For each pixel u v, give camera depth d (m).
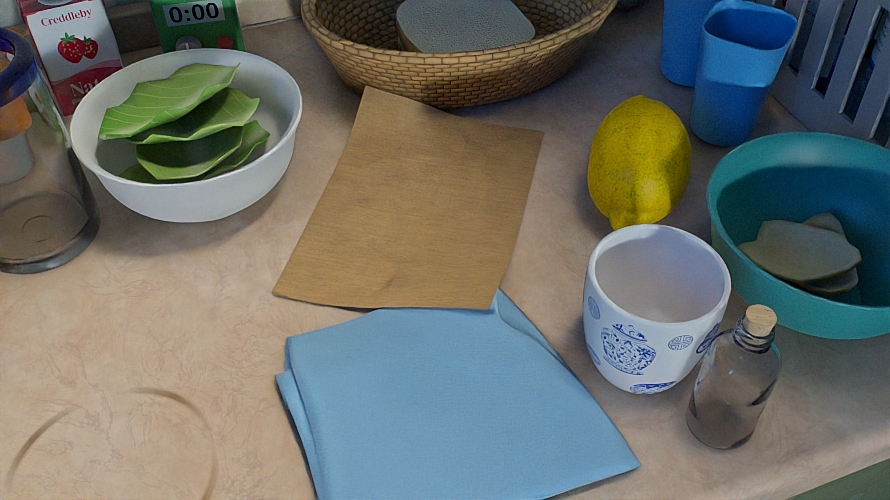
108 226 0.635
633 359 0.490
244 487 0.488
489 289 0.567
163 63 0.660
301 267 0.604
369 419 0.506
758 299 0.527
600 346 0.504
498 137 0.705
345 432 0.500
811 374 0.542
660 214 0.602
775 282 0.498
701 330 0.473
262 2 0.811
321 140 0.705
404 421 0.507
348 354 0.538
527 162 0.683
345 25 0.771
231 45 0.752
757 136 0.708
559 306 0.581
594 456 0.489
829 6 0.648
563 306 0.581
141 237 0.627
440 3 0.776
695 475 0.493
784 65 0.716
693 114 0.695
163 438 0.510
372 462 0.487
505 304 0.578
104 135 0.598
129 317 0.575
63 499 0.483
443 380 0.526
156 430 0.514
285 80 0.641
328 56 0.712
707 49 0.641
